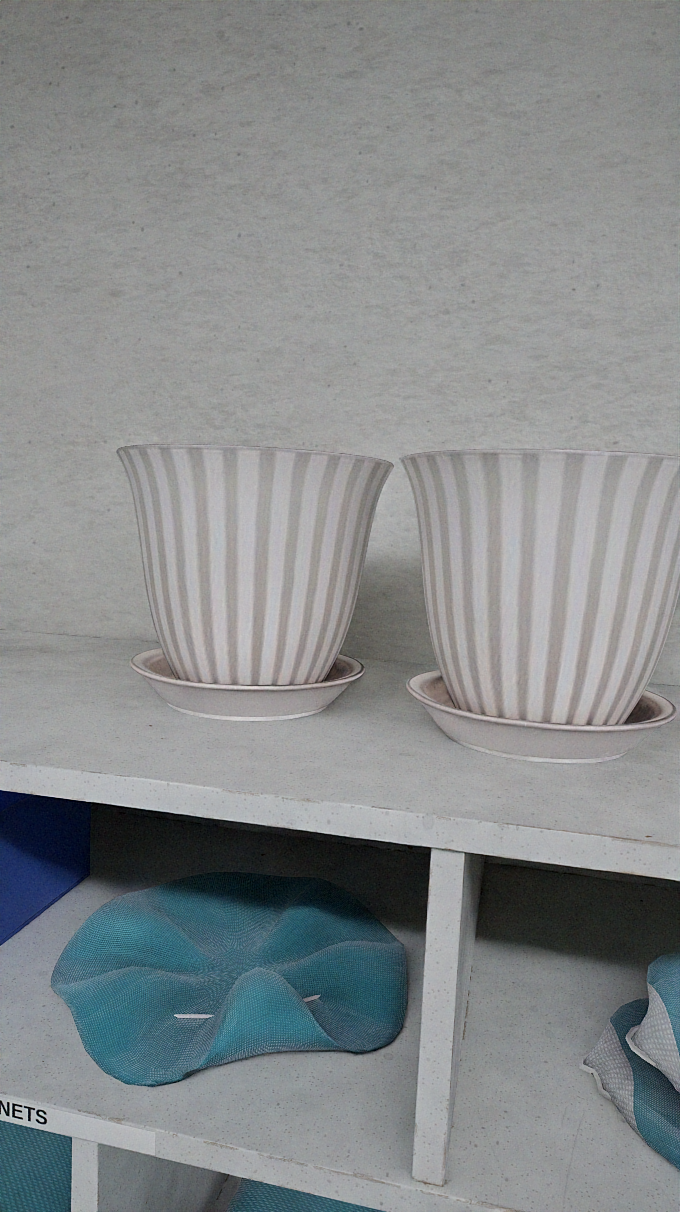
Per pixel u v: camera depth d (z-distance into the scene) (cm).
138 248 80.1
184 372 80.2
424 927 63.5
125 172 79.7
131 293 80.7
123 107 79.1
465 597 45.2
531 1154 40.9
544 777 42.9
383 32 73.0
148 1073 45.2
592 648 43.3
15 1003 51.4
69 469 84.0
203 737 47.7
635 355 70.6
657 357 70.2
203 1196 59.6
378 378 75.9
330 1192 39.5
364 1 73.1
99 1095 43.6
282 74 75.3
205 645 50.7
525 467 41.1
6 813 57.6
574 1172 39.9
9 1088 43.9
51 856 63.7
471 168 72.3
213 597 49.4
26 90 81.3
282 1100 43.9
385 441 76.2
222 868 72.5
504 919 65.4
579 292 71.2
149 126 78.7
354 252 75.3
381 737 49.5
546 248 71.5
